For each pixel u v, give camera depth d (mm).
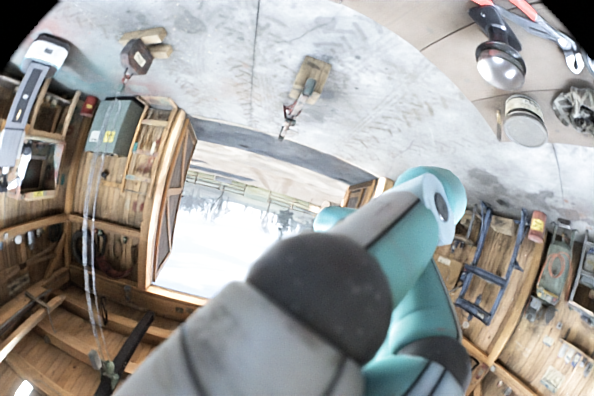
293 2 449
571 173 410
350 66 946
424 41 142
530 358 1262
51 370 911
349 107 1530
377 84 1049
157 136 2352
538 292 1260
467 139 1132
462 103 788
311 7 476
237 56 1015
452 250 2912
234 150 4749
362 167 3305
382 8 110
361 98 1314
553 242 1105
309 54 917
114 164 2244
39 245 1407
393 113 1352
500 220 1887
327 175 4959
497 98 158
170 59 956
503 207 1821
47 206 1461
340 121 1884
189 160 4199
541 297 1193
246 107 2041
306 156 3765
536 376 1050
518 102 117
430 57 170
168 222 3677
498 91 142
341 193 7215
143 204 2629
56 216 1700
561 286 930
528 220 1566
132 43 481
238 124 2719
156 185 2465
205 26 621
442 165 1857
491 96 165
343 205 5516
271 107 1942
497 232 2271
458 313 2764
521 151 758
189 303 3123
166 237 3969
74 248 2230
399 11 104
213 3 415
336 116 1796
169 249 4497
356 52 784
